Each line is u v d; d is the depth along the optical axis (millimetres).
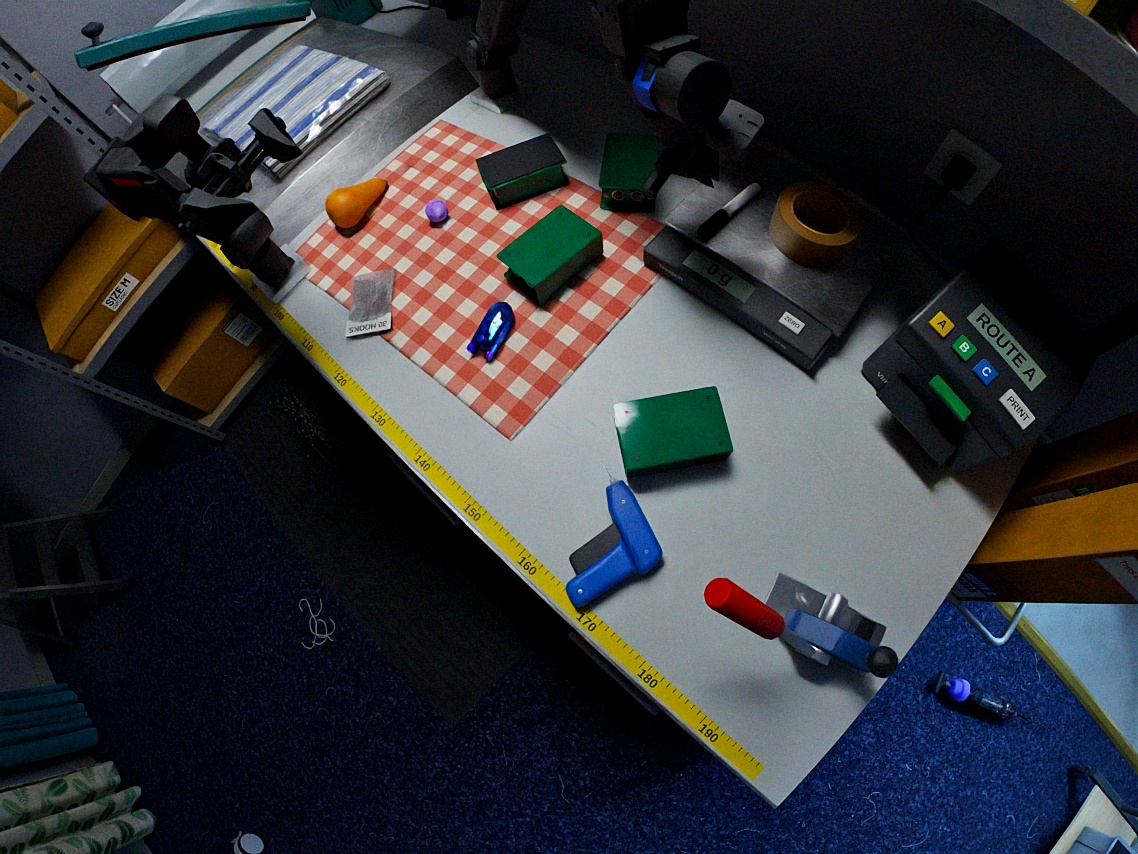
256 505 1586
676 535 549
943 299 417
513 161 619
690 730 508
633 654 530
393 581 1476
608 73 705
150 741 1469
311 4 736
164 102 300
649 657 528
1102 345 429
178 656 1517
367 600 1474
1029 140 357
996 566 513
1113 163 293
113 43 506
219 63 899
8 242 841
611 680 1360
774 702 503
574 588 523
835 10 399
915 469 531
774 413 563
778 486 547
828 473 543
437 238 662
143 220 957
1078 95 272
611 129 674
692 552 544
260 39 895
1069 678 1171
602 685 1360
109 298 990
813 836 1205
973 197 470
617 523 531
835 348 570
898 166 528
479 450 593
